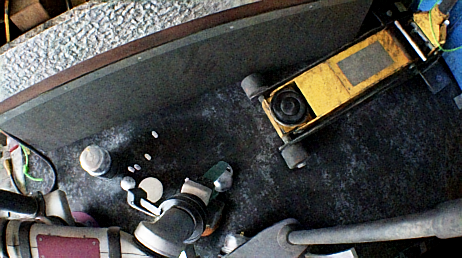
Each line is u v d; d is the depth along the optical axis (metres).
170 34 0.665
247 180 0.898
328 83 0.864
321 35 0.885
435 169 0.880
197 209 0.406
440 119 0.935
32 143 0.844
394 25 0.916
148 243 0.320
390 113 0.948
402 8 1.089
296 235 0.512
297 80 0.890
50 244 0.296
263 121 0.953
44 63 0.501
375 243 0.819
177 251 0.332
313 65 0.912
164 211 0.424
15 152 0.946
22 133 0.768
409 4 1.054
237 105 0.973
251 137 0.939
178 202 0.414
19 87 0.524
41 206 0.694
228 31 0.722
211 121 0.959
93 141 0.951
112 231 0.325
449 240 0.798
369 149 0.913
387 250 0.809
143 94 0.855
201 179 0.474
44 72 0.523
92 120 0.874
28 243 0.287
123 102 0.852
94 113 0.843
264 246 0.575
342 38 0.944
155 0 0.481
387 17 0.971
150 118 0.969
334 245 0.826
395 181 0.876
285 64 0.990
